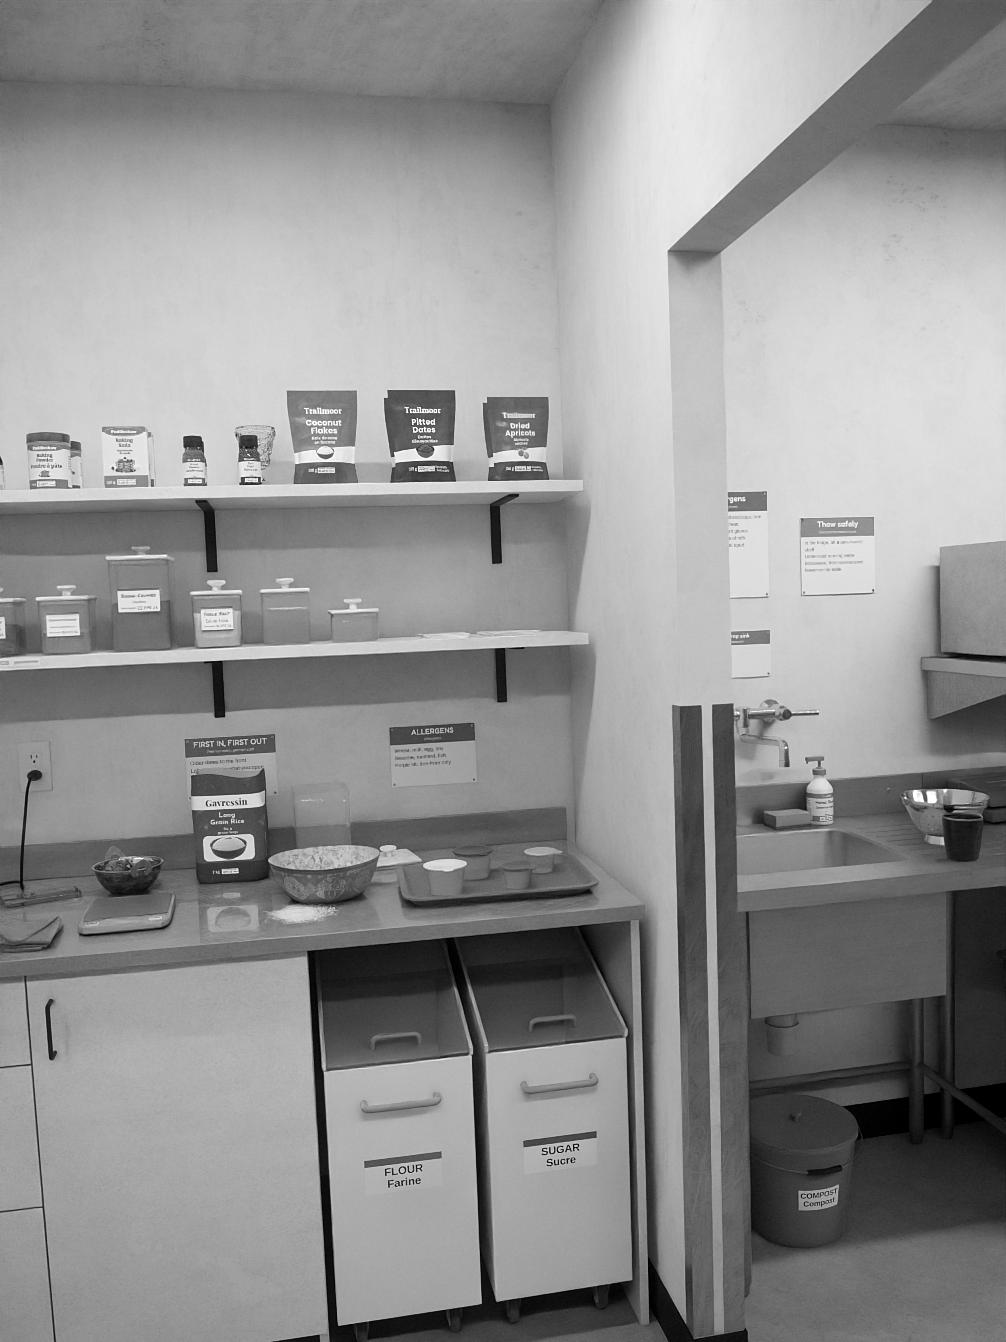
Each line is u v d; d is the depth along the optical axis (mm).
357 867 2223
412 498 2484
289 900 2277
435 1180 2147
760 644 2854
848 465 2876
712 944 2021
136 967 1999
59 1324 2009
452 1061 2140
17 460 2485
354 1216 2121
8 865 2513
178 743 2590
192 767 2597
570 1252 2211
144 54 2345
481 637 2442
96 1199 2009
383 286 2619
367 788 2683
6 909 2276
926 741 2967
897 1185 2753
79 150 2470
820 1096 2969
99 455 2518
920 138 2862
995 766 3013
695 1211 2045
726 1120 2046
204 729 2600
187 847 2589
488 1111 2161
